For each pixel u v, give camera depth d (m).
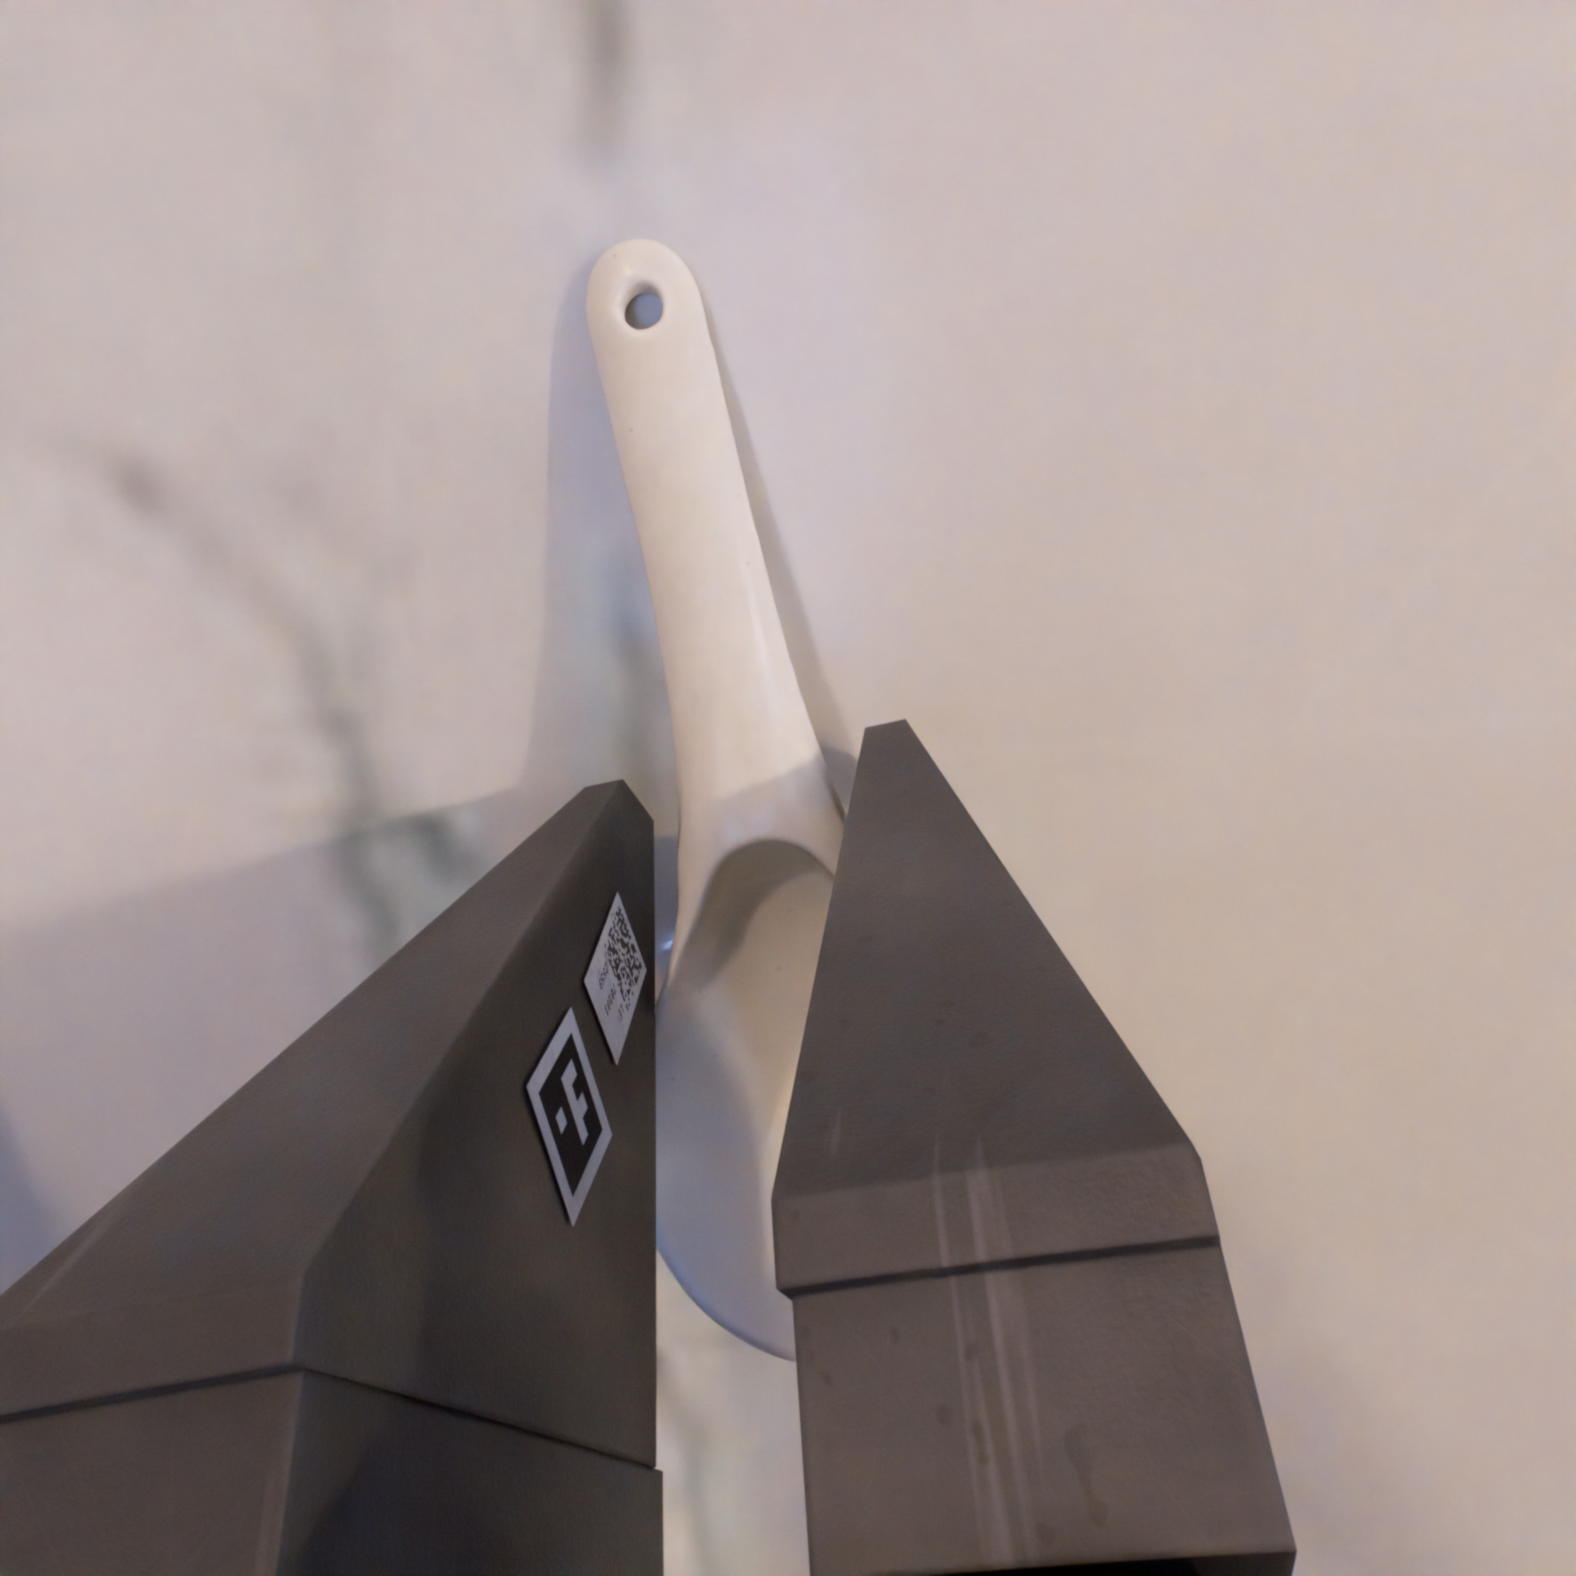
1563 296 0.158
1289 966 0.184
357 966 0.197
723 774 0.162
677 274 0.162
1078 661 0.175
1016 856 0.183
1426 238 0.157
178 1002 0.202
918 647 0.176
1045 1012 0.097
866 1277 0.082
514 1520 0.114
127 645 0.186
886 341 0.165
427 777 0.188
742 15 0.157
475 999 0.124
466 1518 0.107
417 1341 0.104
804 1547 0.220
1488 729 0.173
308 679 0.185
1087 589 0.172
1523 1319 0.196
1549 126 0.153
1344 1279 0.197
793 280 0.164
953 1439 0.078
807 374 0.167
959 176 0.160
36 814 0.195
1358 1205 0.194
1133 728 0.177
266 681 0.186
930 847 0.129
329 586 0.181
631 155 0.162
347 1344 0.095
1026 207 0.160
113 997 0.202
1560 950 0.180
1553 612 0.168
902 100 0.158
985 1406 0.079
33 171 0.169
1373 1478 0.206
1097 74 0.155
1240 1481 0.074
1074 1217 0.080
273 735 0.188
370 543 0.179
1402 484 0.165
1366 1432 0.204
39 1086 0.208
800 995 0.177
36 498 0.181
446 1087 0.115
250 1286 0.092
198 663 0.186
